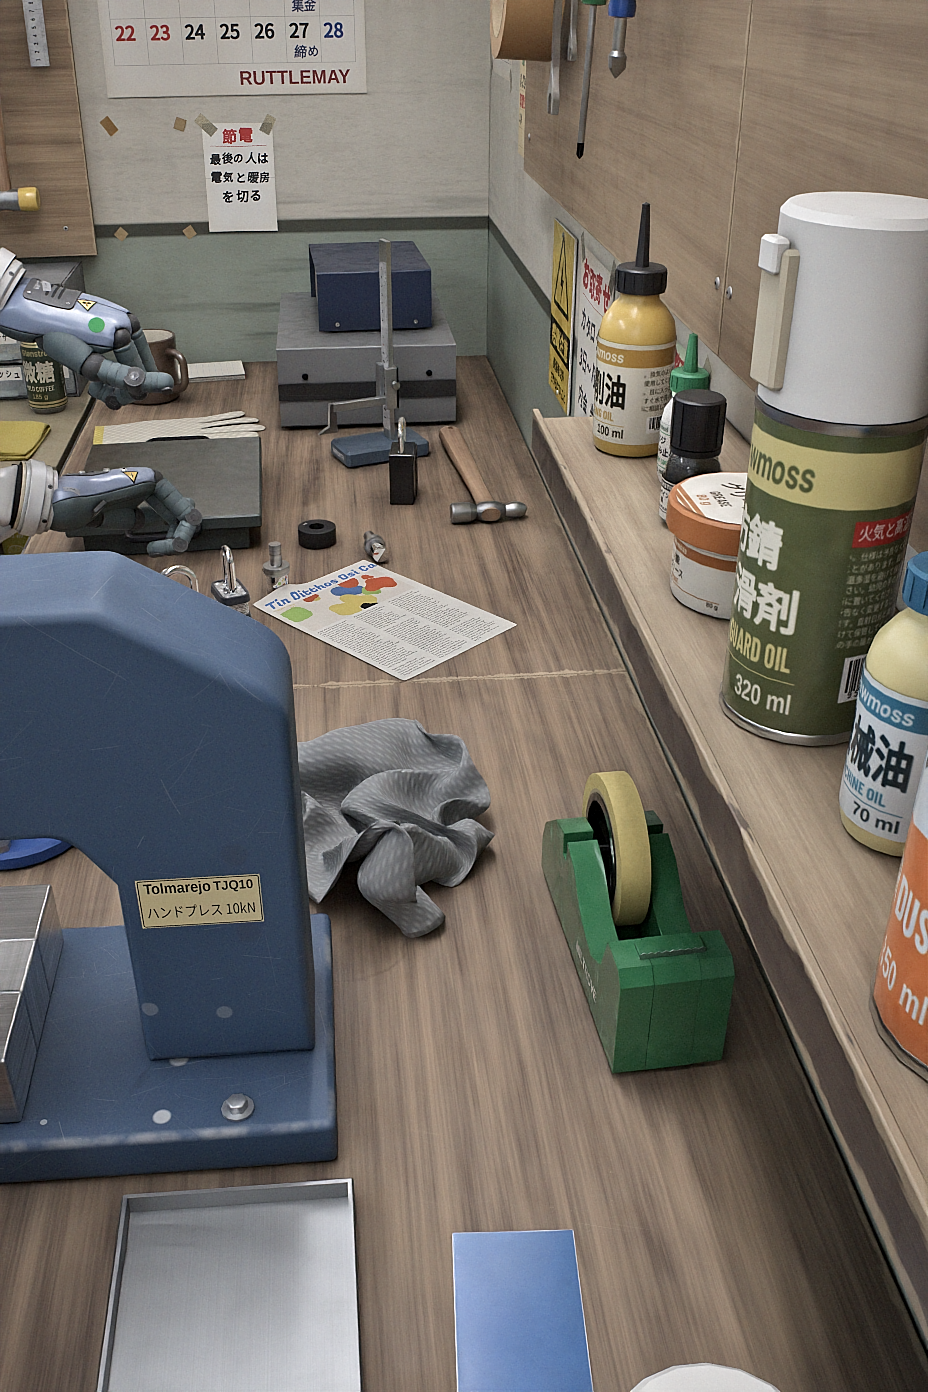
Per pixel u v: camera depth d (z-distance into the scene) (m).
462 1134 0.670
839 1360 0.558
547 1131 0.672
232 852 0.607
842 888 0.393
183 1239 0.609
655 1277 0.596
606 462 0.723
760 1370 0.554
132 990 0.721
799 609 0.438
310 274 1.817
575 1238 0.614
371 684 1.085
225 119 1.777
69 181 1.774
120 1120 0.639
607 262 1.111
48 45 1.683
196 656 0.557
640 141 0.879
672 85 0.791
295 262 1.888
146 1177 0.644
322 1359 0.556
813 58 0.563
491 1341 0.566
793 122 0.592
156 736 0.570
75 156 1.759
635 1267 0.600
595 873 0.762
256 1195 0.625
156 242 1.852
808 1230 0.617
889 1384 0.547
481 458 1.572
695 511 0.537
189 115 1.769
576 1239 0.614
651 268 0.688
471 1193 0.638
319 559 1.309
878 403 0.398
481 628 1.174
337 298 1.646
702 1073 0.707
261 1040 0.671
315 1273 0.594
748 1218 0.624
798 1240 0.613
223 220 1.844
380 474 1.523
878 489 0.413
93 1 1.683
